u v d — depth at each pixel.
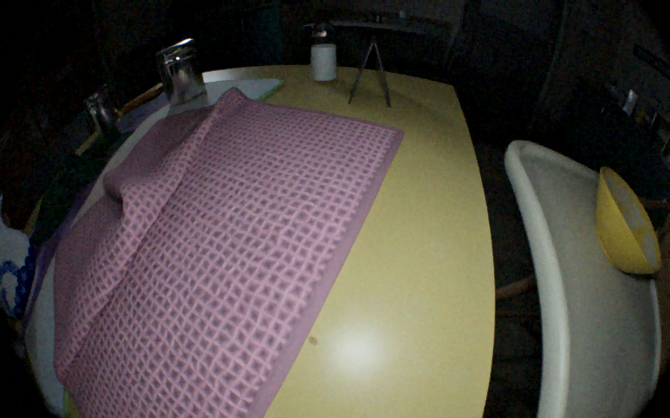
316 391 0.073
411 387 0.074
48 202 0.092
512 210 1.117
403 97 0.256
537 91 1.428
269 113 0.218
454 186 0.153
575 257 0.105
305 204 0.136
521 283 0.339
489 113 1.823
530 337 0.646
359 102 0.239
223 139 0.185
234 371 0.073
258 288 0.101
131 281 0.093
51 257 0.081
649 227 0.067
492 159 1.437
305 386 0.074
